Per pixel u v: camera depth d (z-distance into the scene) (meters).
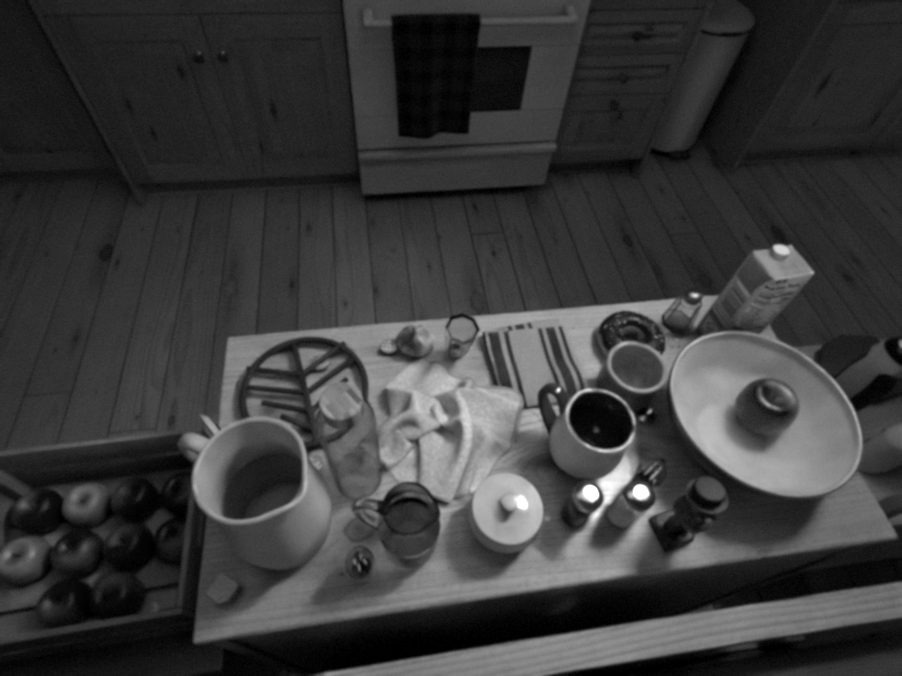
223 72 1.780
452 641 1.066
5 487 0.965
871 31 2.002
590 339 0.886
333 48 1.767
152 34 1.659
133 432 1.614
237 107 1.884
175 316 1.864
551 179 2.389
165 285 1.940
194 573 0.863
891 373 0.896
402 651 1.086
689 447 0.696
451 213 2.231
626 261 2.121
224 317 1.872
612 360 0.809
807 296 2.060
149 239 2.065
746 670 0.673
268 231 2.120
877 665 0.672
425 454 0.736
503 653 0.605
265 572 0.659
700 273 2.103
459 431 0.755
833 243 2.240
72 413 1.640
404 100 1.781
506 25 1.639
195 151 2.000
